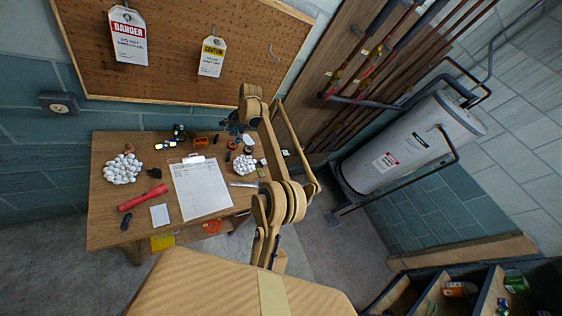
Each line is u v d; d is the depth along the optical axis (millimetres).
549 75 1367
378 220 2498
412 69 1302
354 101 1169
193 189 839
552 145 1380
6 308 968
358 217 2516
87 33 514
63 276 1110
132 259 1068
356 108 1396
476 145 1699
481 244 1605
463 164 1779
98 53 561
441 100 1426
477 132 1359
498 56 1553
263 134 582
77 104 677
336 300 168
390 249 2399
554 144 1373
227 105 931
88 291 1120
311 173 449
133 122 840
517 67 1480
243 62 765
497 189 1617
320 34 819
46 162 845
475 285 1624
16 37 488
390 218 2369
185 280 122
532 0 1181
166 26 568
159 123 899
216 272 138
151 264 1315
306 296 156
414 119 1582
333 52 907
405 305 1949
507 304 1270
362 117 1662
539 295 1483
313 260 1878
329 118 1450
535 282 1493
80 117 730
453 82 1297
